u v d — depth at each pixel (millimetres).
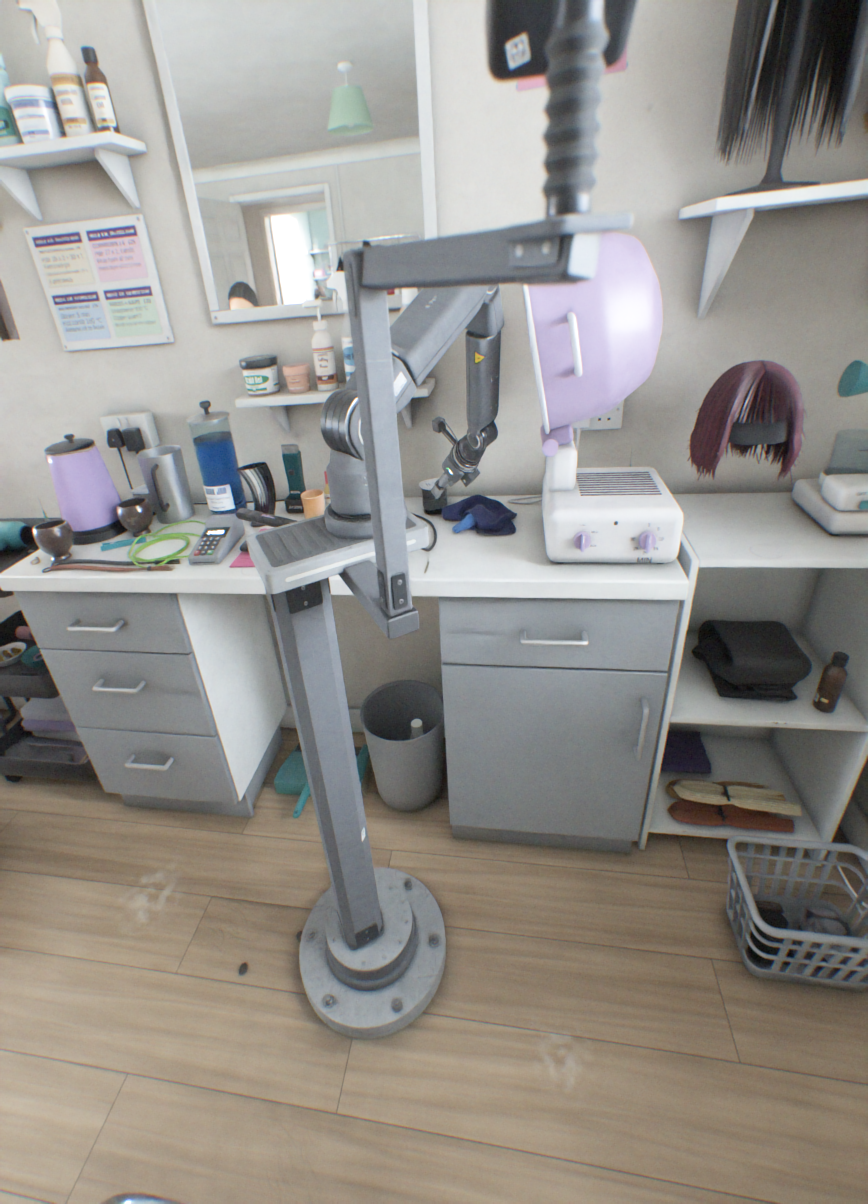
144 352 1473
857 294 1155
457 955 1309
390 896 1325
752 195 918
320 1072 1139
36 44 1197
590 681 1194
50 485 1722
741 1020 1152
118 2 1140
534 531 1267
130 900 1497
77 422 1604
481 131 1135
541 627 1152
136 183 1288
